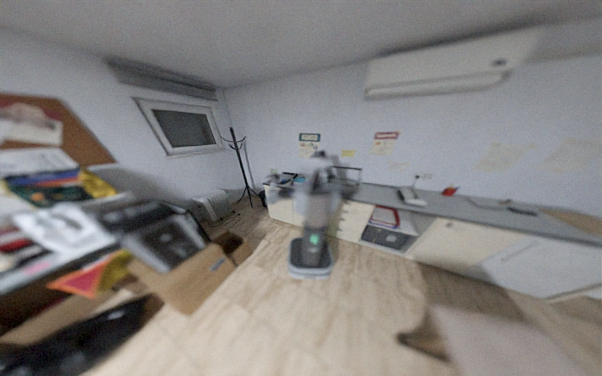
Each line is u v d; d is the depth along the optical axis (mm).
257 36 847
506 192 1242
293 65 1227
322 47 964
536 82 888
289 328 984
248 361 844
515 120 1004
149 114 1346
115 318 928
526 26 780
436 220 1127
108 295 1156
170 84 1402
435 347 798
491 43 781
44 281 1012
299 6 645
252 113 1881
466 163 1247
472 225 1017
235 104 1914
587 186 1033
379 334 952
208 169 2004
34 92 867
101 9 653
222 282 1279
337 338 935
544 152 1030
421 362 836
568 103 882
